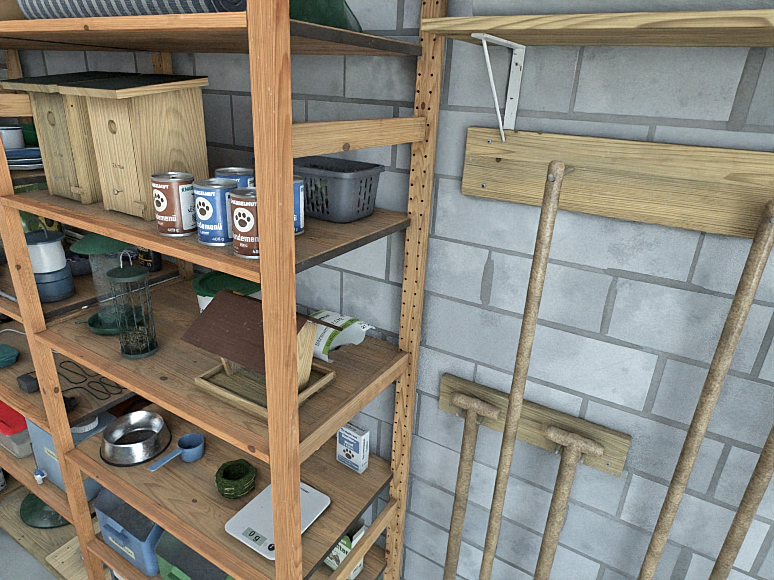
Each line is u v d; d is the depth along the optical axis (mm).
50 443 1578
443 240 1162
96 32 834
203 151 1073
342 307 1390
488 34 785
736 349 915
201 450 1412
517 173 1001
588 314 1037
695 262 908
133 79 999
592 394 1085
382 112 1143
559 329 1079
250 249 809
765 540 991
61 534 1981
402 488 1407
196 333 1014
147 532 1492
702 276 908
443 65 1037
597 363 1059
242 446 926
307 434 937
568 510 1206
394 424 1347
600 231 976
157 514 1232
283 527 936
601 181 925
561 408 1134
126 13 871
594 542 1196
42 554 1896
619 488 1119
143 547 1400
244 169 1017
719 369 881
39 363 1304
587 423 1098
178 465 1391
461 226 1126
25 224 1618
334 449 1481
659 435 1037
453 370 1258
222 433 948
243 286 1345
